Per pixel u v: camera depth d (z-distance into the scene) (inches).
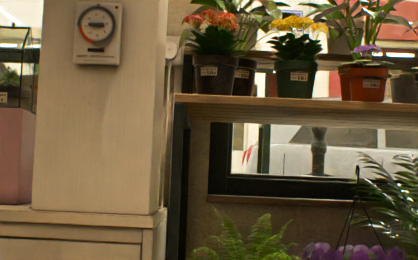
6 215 66.35
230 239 71.06
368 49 70.45
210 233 87.94
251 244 69.82
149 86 67.25
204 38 68.68
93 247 66.54
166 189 88.30
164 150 86.23
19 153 75.12
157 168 74.21
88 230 66.71
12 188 74.87
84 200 66.72
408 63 80.25
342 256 68.46
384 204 82.89
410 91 81.16
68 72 67.41
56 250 66.56
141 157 66.89
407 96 81.31
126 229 66.68
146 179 66.77
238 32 82.62
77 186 66.80
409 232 77.36
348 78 75.28
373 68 67.74
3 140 75.09
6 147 75.07
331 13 79.16
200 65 68.60
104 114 67.15
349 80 75.20
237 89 74.66
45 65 67.47
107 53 66.34
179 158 66.61
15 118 75.28
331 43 83.21
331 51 83.30
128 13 67.67
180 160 66.60
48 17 67.73
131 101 67.19
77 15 66.57
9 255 66.58
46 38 67.62
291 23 71.02
